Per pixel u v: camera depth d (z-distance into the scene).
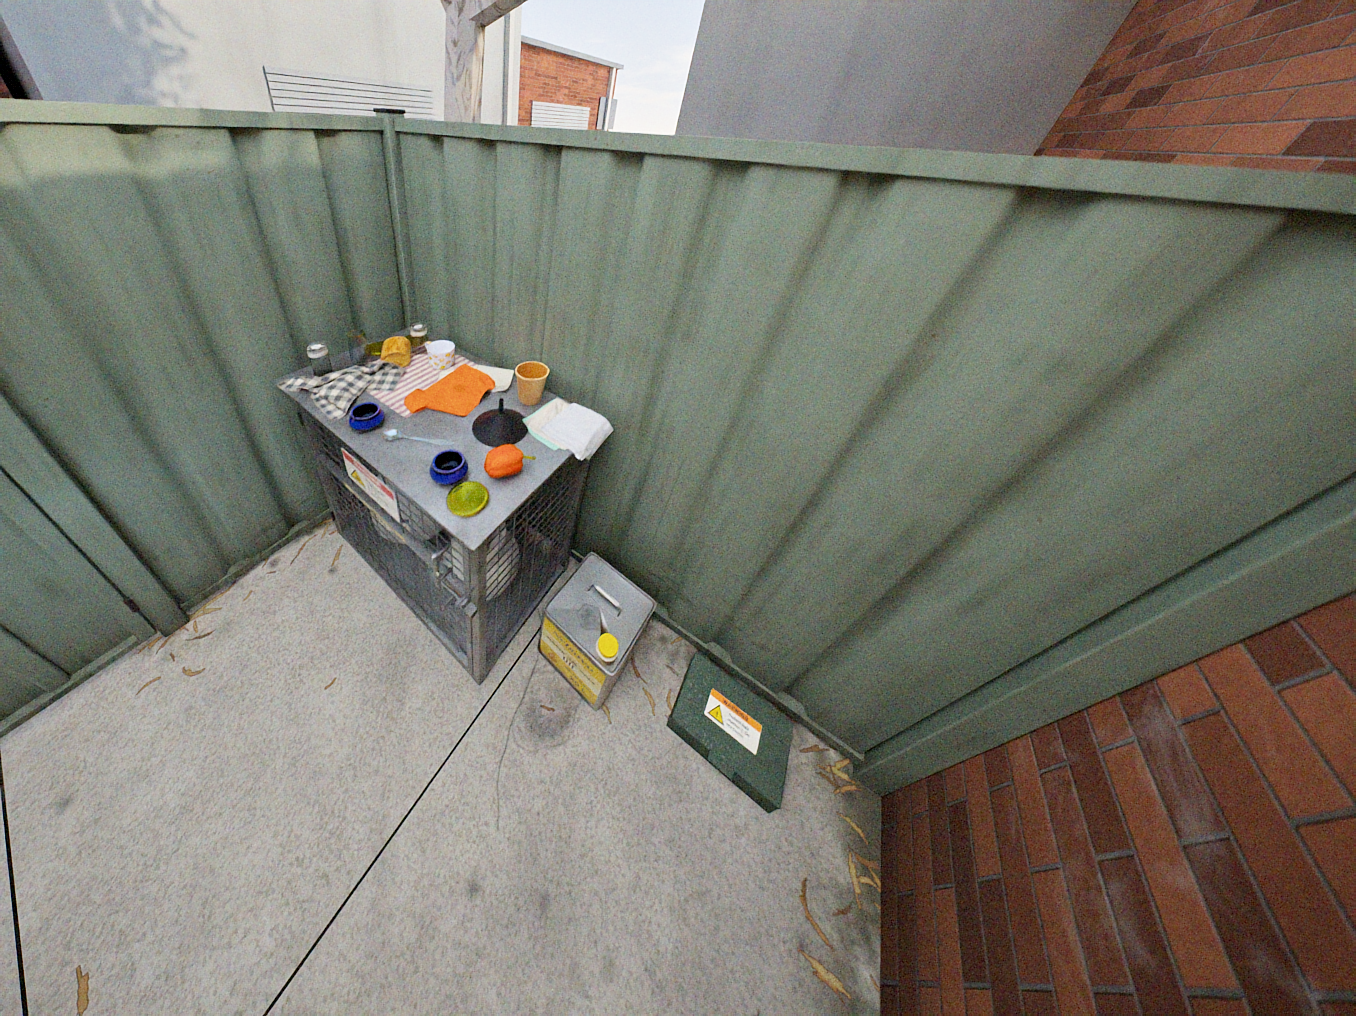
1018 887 0.650
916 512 0.744
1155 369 0.526
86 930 0.807
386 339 1.418
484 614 0.978
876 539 0.808
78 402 0.904
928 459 0.700
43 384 0.849
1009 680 0.751
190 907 0.836
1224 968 0.434
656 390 1.026
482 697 1.163
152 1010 0.739
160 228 0.917
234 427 1.200
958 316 0.623
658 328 0.927
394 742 1.070
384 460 0.920
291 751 1.046
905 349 0.660
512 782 1.016
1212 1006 0.431
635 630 1.107
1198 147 1.020
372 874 0.883
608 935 0.830
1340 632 0.464
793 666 1.070
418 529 1.429
